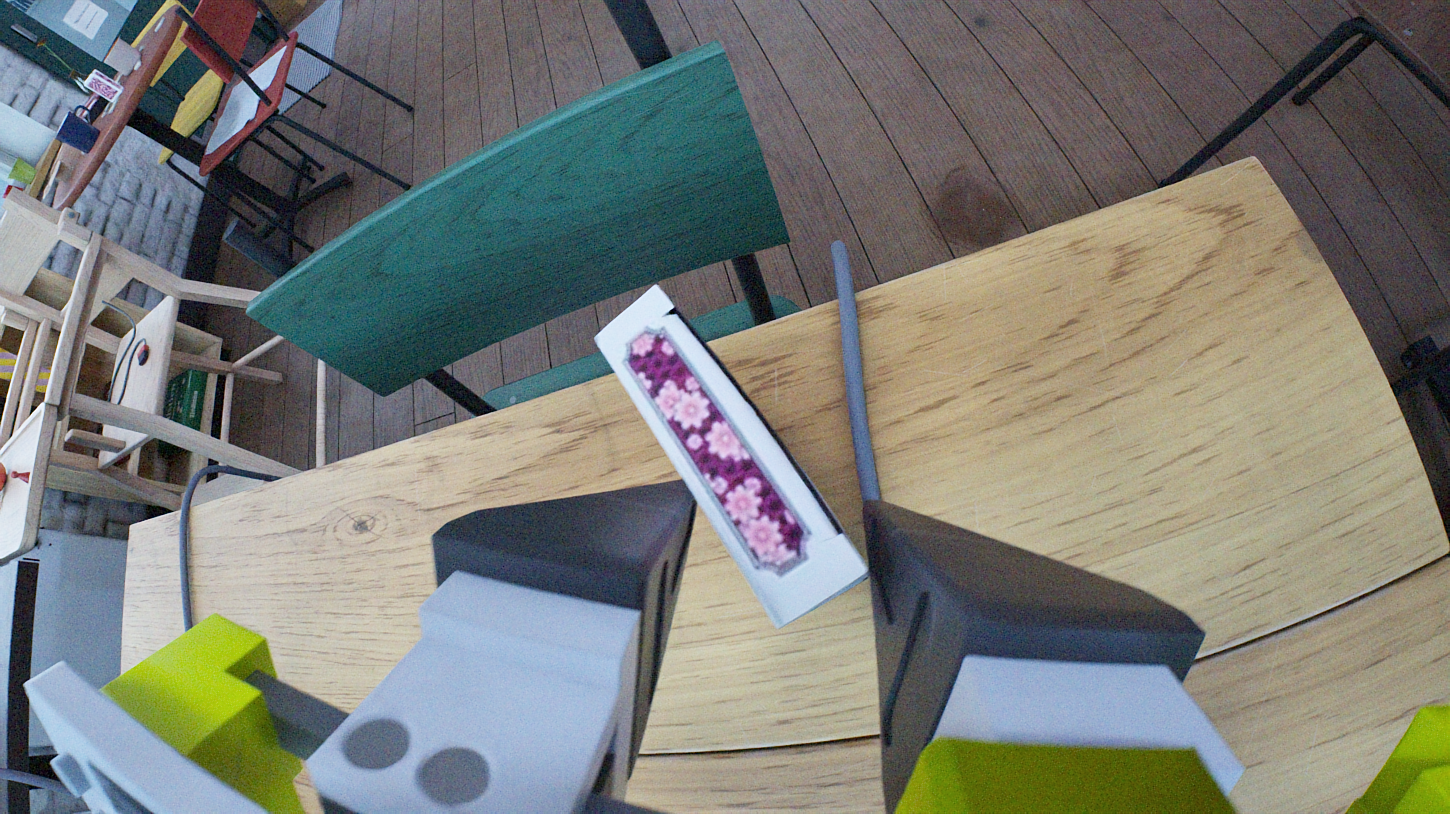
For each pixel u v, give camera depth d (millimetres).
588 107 284
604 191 335
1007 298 151
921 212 863
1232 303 113
